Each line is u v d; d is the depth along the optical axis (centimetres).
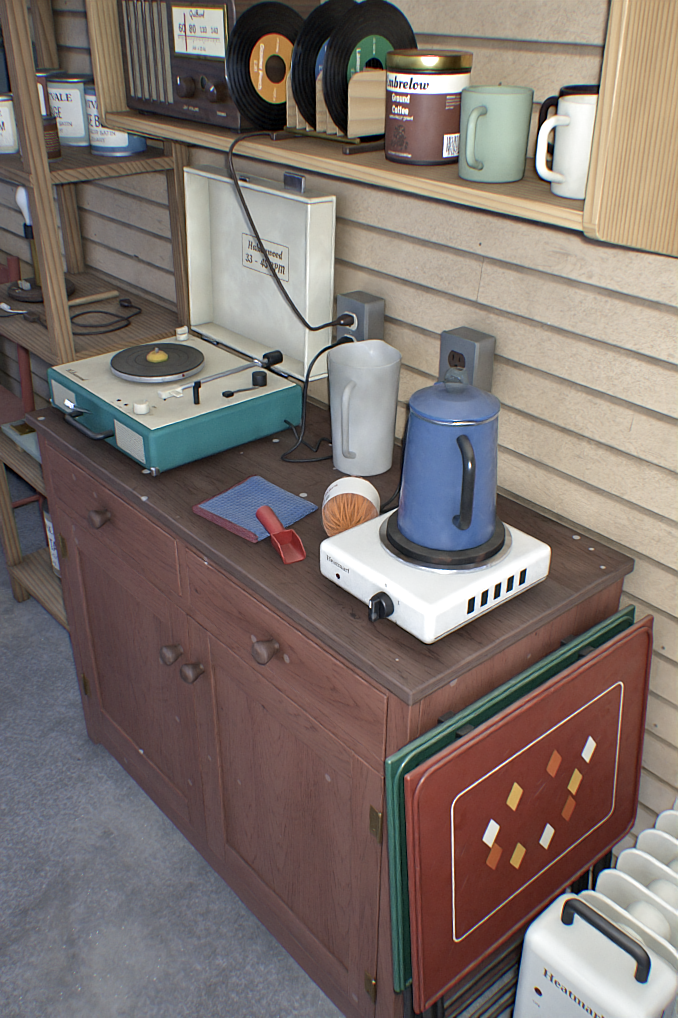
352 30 122.0
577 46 115.7
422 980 119.3
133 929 172.0
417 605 111.7
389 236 151.2
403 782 110.4
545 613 121.4
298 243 163.5
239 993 161.3
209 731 159.2
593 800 136.6
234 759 156.6
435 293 147.4
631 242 100.4
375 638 116.5
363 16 122.3
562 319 129.7
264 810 153.9
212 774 164.4
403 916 119.3
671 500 125.7
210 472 154.8
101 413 159.4
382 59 126.8
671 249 106.0
